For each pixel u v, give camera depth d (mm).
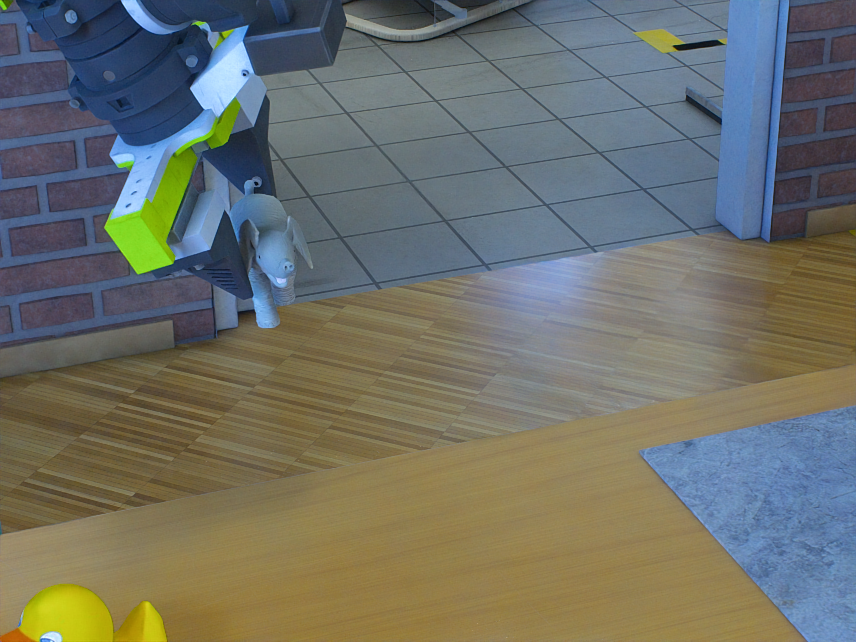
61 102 2577
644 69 3951
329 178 3416
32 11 862
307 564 997
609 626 943
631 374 2707
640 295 2947
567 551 1005
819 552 997
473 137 3597
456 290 2974
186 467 2487
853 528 1017
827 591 964
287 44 869
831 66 3012
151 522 1038
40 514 2386
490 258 3084
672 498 1052
